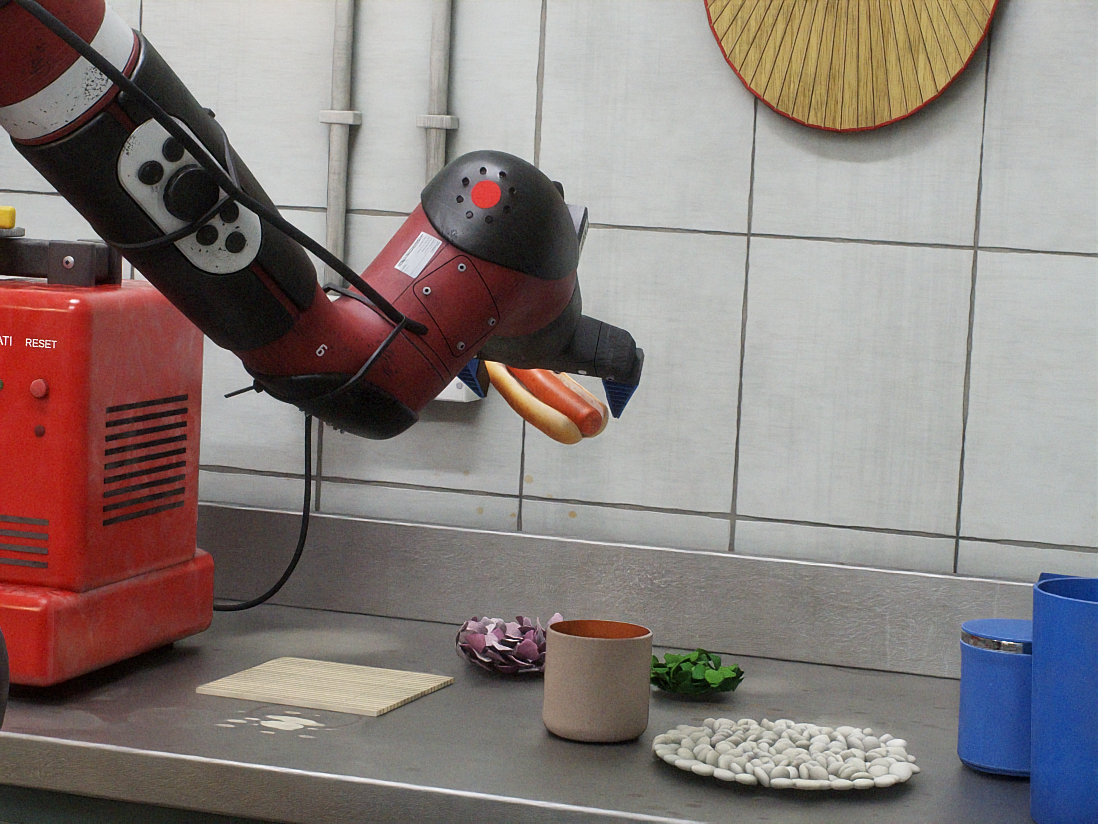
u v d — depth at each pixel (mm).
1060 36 2254
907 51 2276
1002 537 2303
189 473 2217
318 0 2464
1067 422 2277
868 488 2336
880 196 2313
